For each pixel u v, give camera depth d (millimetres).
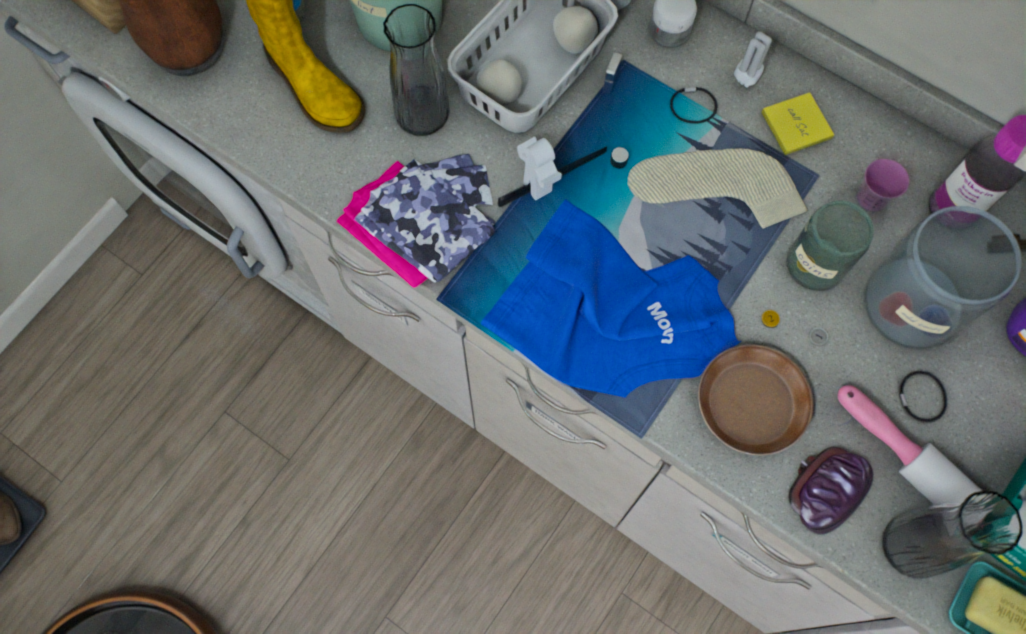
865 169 1379
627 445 1420
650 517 1721
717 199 1362
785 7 1398
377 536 2111
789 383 1267
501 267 1329
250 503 2136
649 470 1459
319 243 1578
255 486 2149
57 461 2169
